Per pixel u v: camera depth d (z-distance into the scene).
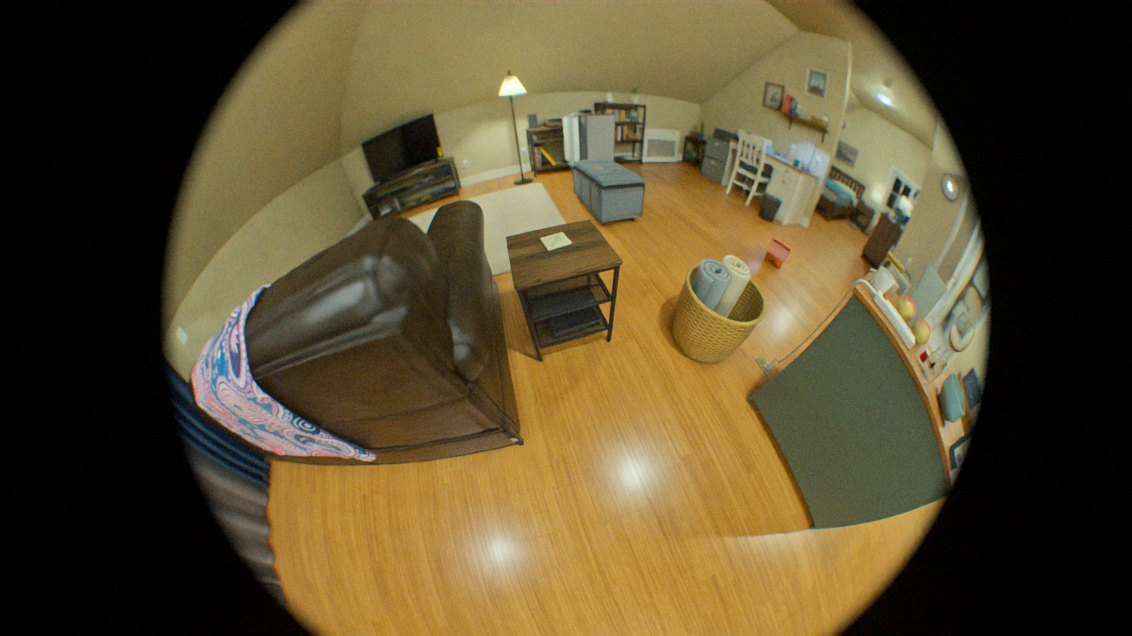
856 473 0.309
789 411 0.675
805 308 1.288
